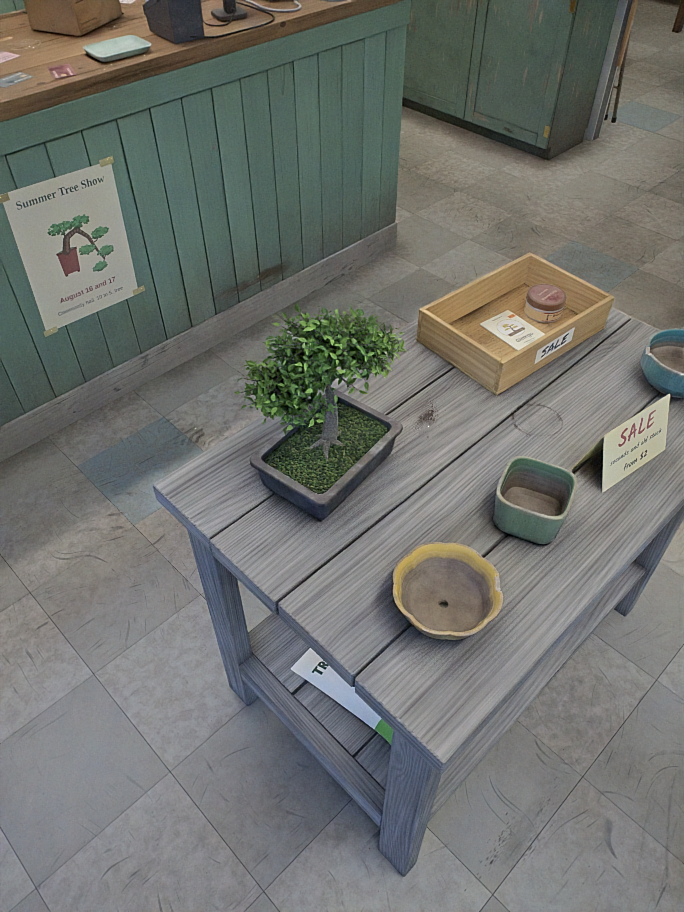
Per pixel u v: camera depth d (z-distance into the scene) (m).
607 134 3.640
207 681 1.610
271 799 1.436
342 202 2.539
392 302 2.626
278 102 2.110
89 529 1.907
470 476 1.073
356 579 0.947
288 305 2.612
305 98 2.173
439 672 0.856
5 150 1.628
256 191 2.231
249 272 2.397
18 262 1.804
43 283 1.882
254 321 2.527
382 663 0.864
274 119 2.133
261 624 1.485
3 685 1.605
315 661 1.409
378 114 2.432
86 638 1.685
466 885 1.331
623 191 3.216
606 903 1.310
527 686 1.389
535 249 2.877
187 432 2.160
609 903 1.310
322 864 1.356
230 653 1.415
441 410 1.173
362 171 2.527
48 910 1.305
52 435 2.153
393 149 2.580
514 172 3.349
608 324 1.333
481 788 1.450
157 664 1.639
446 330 1.219
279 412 0.871
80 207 1.842
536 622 0.902
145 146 1.882
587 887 1.328
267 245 2.389
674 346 1.236
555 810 1.420
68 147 1.738
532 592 0.932
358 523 1.012
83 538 1.887
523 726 1.537
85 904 1.311
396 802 1.109
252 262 2.382
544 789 1.448
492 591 0.887
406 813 1.101
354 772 1.279
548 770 1.474
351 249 2.696
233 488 1.058
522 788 1.449
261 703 1.574
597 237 2.941
